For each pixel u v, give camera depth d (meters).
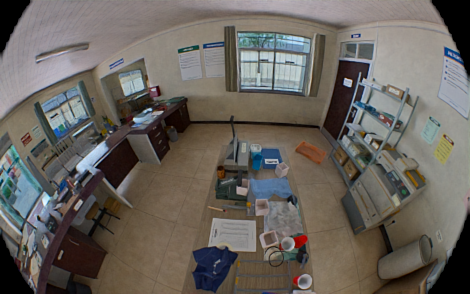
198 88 3.020
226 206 0.804
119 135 1.652
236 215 0.773
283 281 0.396
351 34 1.202
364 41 1.008
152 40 2.226
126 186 1.781
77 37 0.599
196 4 1.261
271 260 0.500
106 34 1.111
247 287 0.396
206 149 2.625
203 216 0.770
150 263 0.875
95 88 3.084
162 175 2.039
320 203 1.432
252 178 0.998
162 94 3.199
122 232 1.107
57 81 1.285
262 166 1.141
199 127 3.476
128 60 2.533
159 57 2.530
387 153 0.702
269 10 1.533
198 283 0.403
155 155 2.117
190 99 3.233
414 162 0.419
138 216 1.359
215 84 2.915
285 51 2.262
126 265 0.765
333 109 2.404
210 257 0.536
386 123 0.804
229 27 1.958
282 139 2.810
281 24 1.828
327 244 0.954
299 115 3.091
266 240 0.611
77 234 0.568
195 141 2.896
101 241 0.892
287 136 2.908
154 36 2.161
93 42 1.075
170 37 2.206
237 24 1.896
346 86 1.822
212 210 0.809
